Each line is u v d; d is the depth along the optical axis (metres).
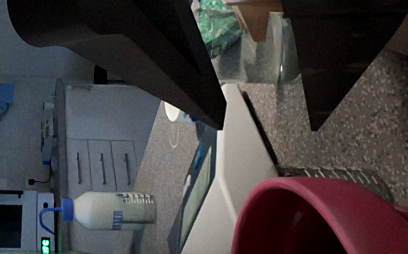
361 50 0.098
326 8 0.081
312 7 0.082
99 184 2.815
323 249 0.301
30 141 3.770
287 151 0.483
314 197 0.231
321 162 0.429
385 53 0.361
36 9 0.108
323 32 0.097
